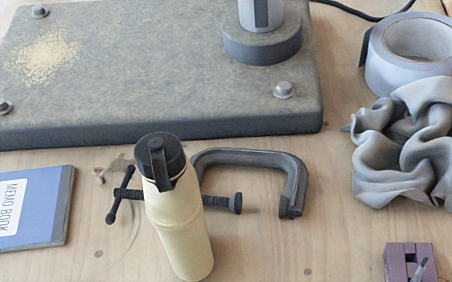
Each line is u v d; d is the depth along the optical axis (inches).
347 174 18.22
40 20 22.49
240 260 16.38
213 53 20.43
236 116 18.47
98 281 16.21
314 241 16.64
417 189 15.98
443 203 17.24
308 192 17.84
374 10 23.95
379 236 16.61
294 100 18.55
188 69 19.93
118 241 17.07
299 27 19.46
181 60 20.28
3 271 16.63
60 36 21.65
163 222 12.81
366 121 18.06
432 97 17.31
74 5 23.04
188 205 12.54
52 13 22.76
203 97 18.92
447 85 17.20
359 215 17.14
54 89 19.67
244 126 18.83
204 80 19.49
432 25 20.36
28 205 17.78
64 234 17.14
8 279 16.44
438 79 17.36
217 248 16.69
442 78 17.33
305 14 21.66
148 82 19.60
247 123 18.71
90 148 19.69
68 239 17.23
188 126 18.76
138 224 17.44
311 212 17.33
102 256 16.76
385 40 20.45
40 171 18.69
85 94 19.40
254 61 19.61
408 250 15.31
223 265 16.30
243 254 16.50
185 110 18.56
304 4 22.11
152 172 11.89
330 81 21.19
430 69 18.47
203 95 18.99
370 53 19.73
